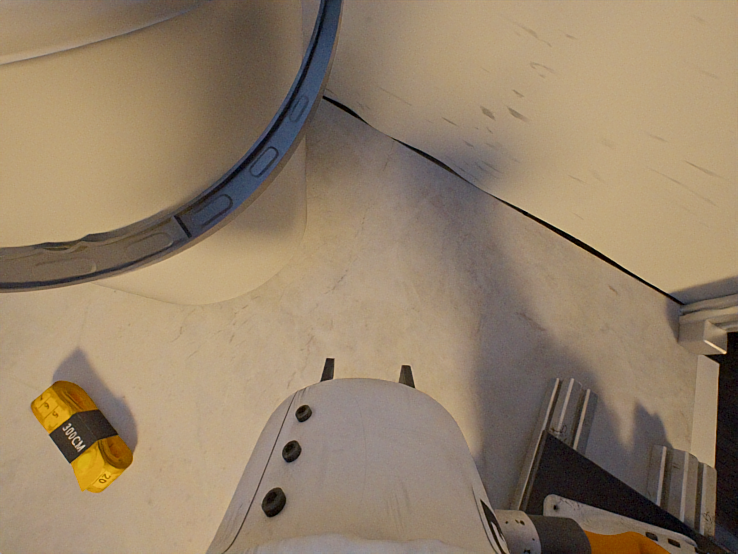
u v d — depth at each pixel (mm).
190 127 98
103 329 248
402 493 57
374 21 286
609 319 319
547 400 266
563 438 233
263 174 117
